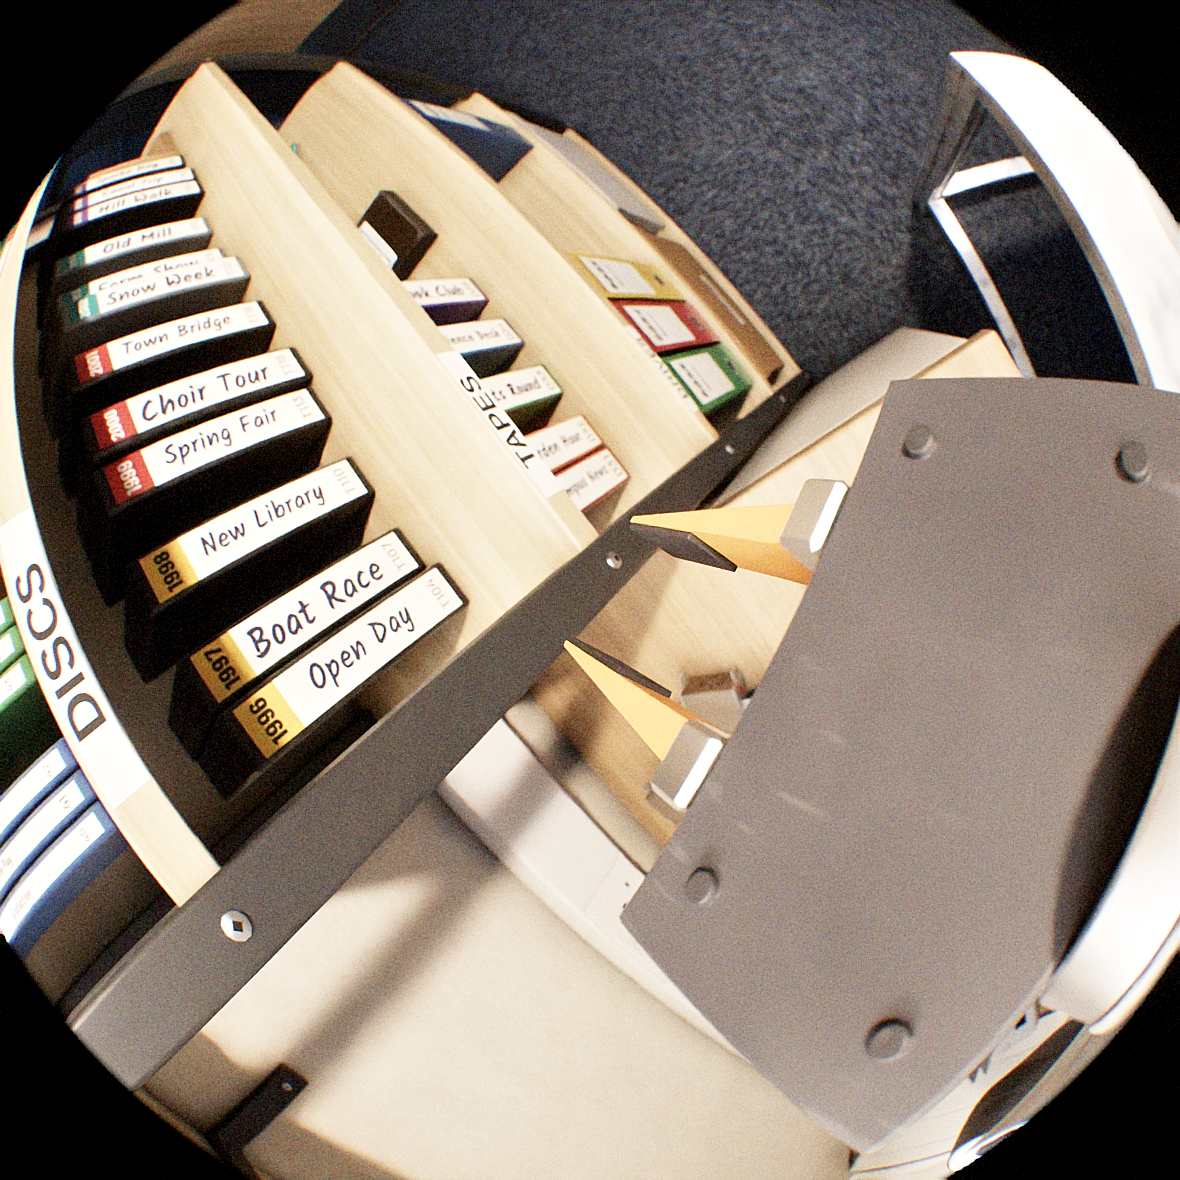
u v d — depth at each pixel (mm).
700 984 73
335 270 294
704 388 605
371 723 459
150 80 160
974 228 817
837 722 80
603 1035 480
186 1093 160
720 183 1029
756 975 67
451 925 453
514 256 509
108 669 333
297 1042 288
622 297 582
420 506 341
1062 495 61
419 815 492
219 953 104
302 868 138
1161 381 248
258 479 328
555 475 477
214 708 224
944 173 546
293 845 140
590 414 553
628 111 1009
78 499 236
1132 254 206
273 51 814
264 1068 248
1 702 118
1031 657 58
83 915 209
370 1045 331
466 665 217
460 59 1044
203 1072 198
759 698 96
